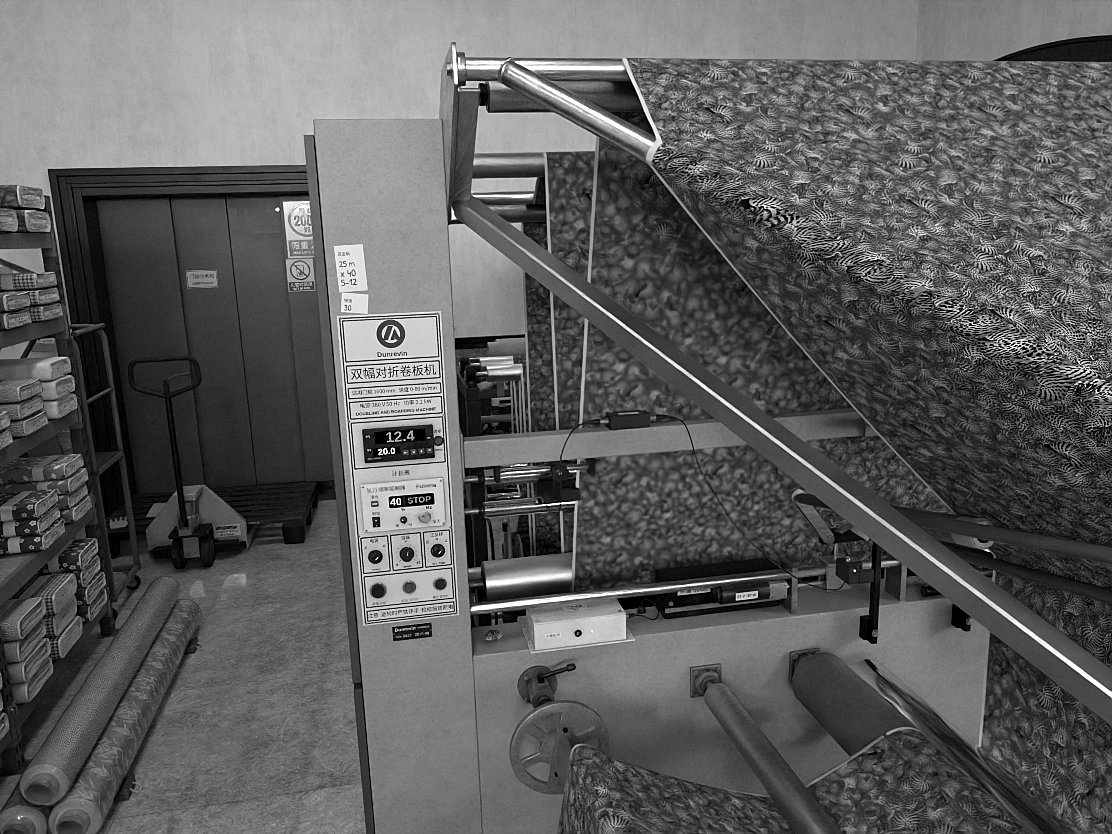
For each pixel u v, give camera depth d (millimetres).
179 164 5440
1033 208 1419
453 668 2070
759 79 1586
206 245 5841
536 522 3076
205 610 4256
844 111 1558
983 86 1659
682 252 1982
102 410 5616
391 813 2115
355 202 1810
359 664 2027
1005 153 1516
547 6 5686
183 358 4484
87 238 5404
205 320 5937
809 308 1446
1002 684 1794
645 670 2175
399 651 2033
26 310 3271
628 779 1613
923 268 1273
